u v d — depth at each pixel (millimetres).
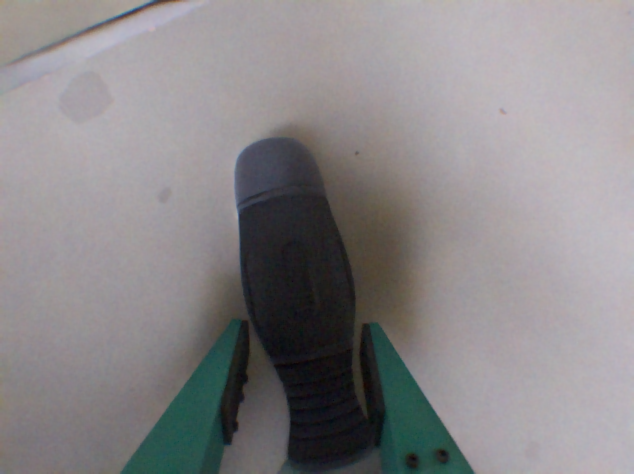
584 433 131
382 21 158
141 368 126
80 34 161
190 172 140
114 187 137
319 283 105
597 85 158
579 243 145
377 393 97
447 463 79
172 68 148
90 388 124
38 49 142
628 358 137
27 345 126
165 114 144
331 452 100
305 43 153
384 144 147
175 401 91
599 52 161
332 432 102
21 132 139
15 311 127
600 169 151
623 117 156
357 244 139
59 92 143
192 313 131
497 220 144
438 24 159
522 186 147
